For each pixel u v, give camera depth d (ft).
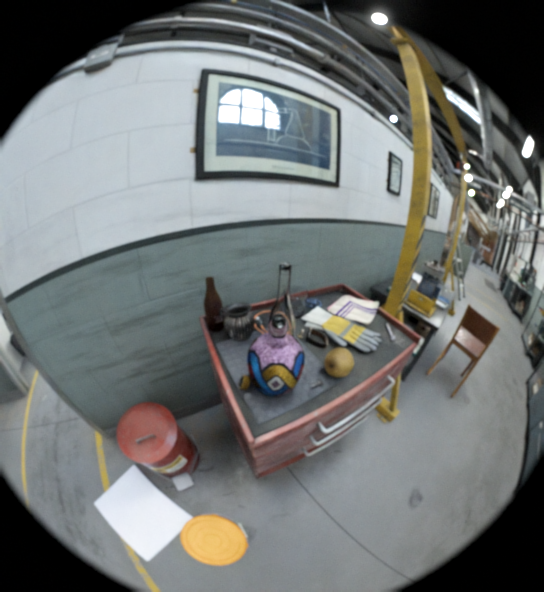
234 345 1.910
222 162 1.926
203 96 1.252
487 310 7.832
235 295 3.069
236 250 2.706
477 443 2.053
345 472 2.721
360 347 1.811
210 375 3.619
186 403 3.645
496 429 1.977
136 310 2.286
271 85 1.474
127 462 2.513
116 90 0.666
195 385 3.534
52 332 1.567
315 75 1.534
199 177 1.868
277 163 2.268
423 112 1.128
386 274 5.768
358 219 3.751
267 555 1.294
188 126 1.480
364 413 1.764
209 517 1.487
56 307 1.524
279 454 1.569
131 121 1.081
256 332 2.083
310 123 2.085
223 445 3.322
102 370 2.286
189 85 1.104
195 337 3.028
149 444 1.974
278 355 1.214
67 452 1.989
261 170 2.224
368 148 2.890
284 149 2.187
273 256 3.092
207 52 0.792
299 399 1.409
